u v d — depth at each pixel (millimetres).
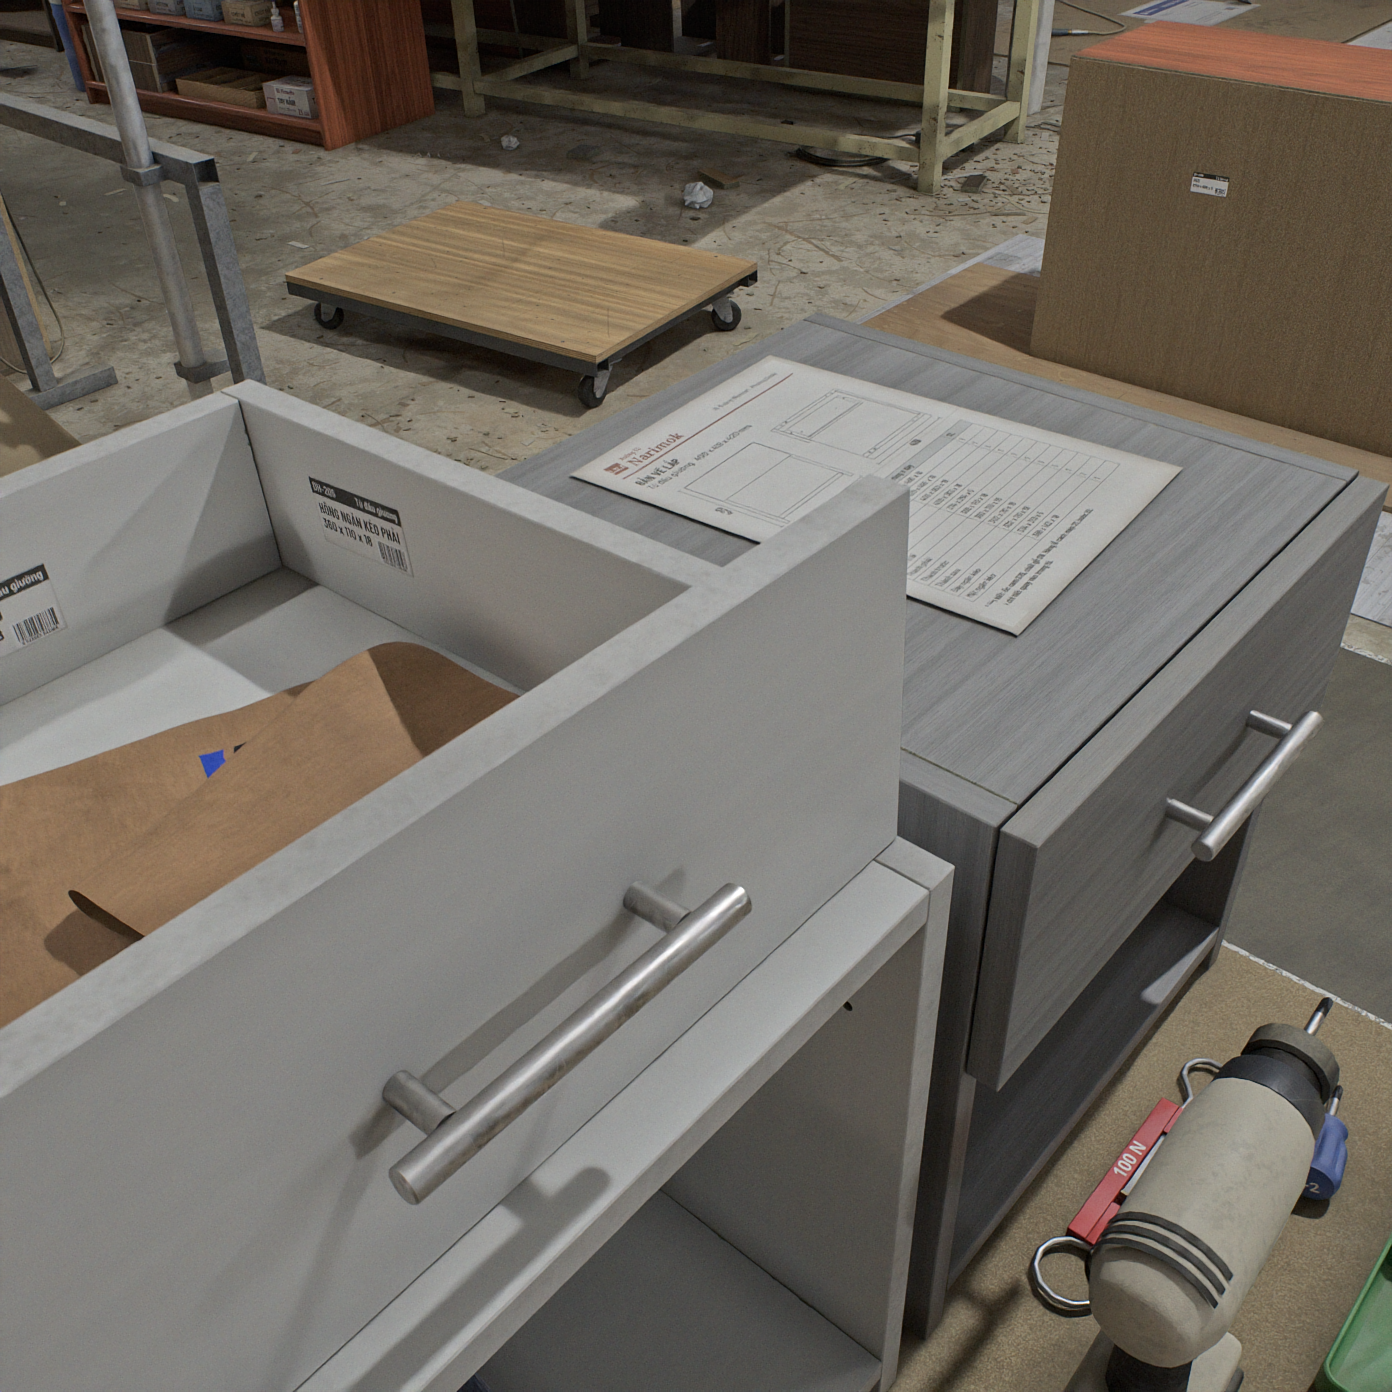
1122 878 694
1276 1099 654
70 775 595
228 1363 374
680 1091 480
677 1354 786
